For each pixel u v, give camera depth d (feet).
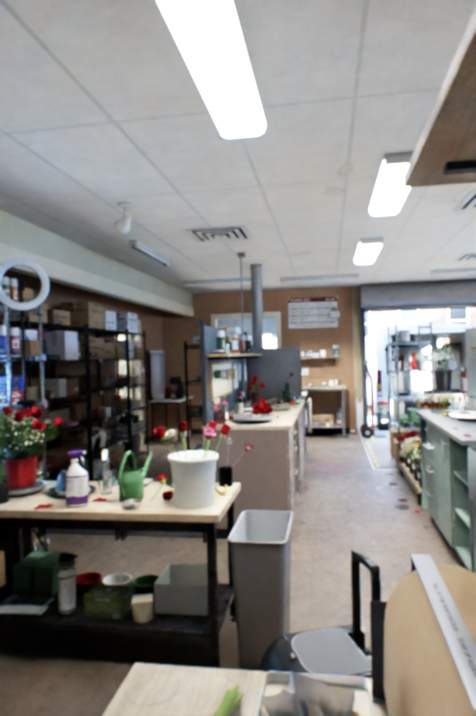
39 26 6.306
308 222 16.143
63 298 21.244
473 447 10.676
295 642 5.424
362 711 1.988
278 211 14.812
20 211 14.063
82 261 18.496
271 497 13.807
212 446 14.043
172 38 6.630
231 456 13.965
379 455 24.872
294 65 7.335
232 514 9.630
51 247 16.413
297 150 10.413
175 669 3.094
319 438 30.399
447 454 12.339
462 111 1.916
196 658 8.501
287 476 13.737
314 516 15.807
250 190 12.858
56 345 18.098
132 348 24.566
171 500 8.751
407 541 13.488
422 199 14.014
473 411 14.203
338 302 32.175
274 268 24.536
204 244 18.878
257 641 8.077
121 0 5.892
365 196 13.611
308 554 12.812
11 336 12.404
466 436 11.145
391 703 2.401
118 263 21.726
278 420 14.818
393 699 2.333
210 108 8.114
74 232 16.550
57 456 17.255
